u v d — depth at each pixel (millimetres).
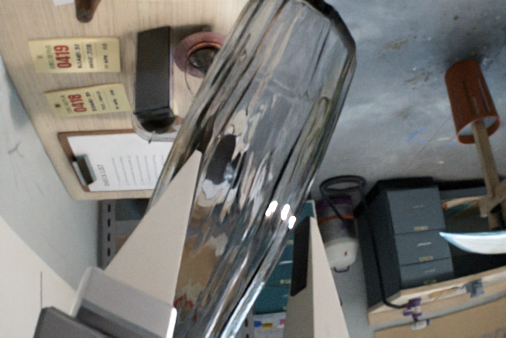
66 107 630
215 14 518
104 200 1249
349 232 3761
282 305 3252
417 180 3761
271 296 3266
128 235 1225
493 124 2329
